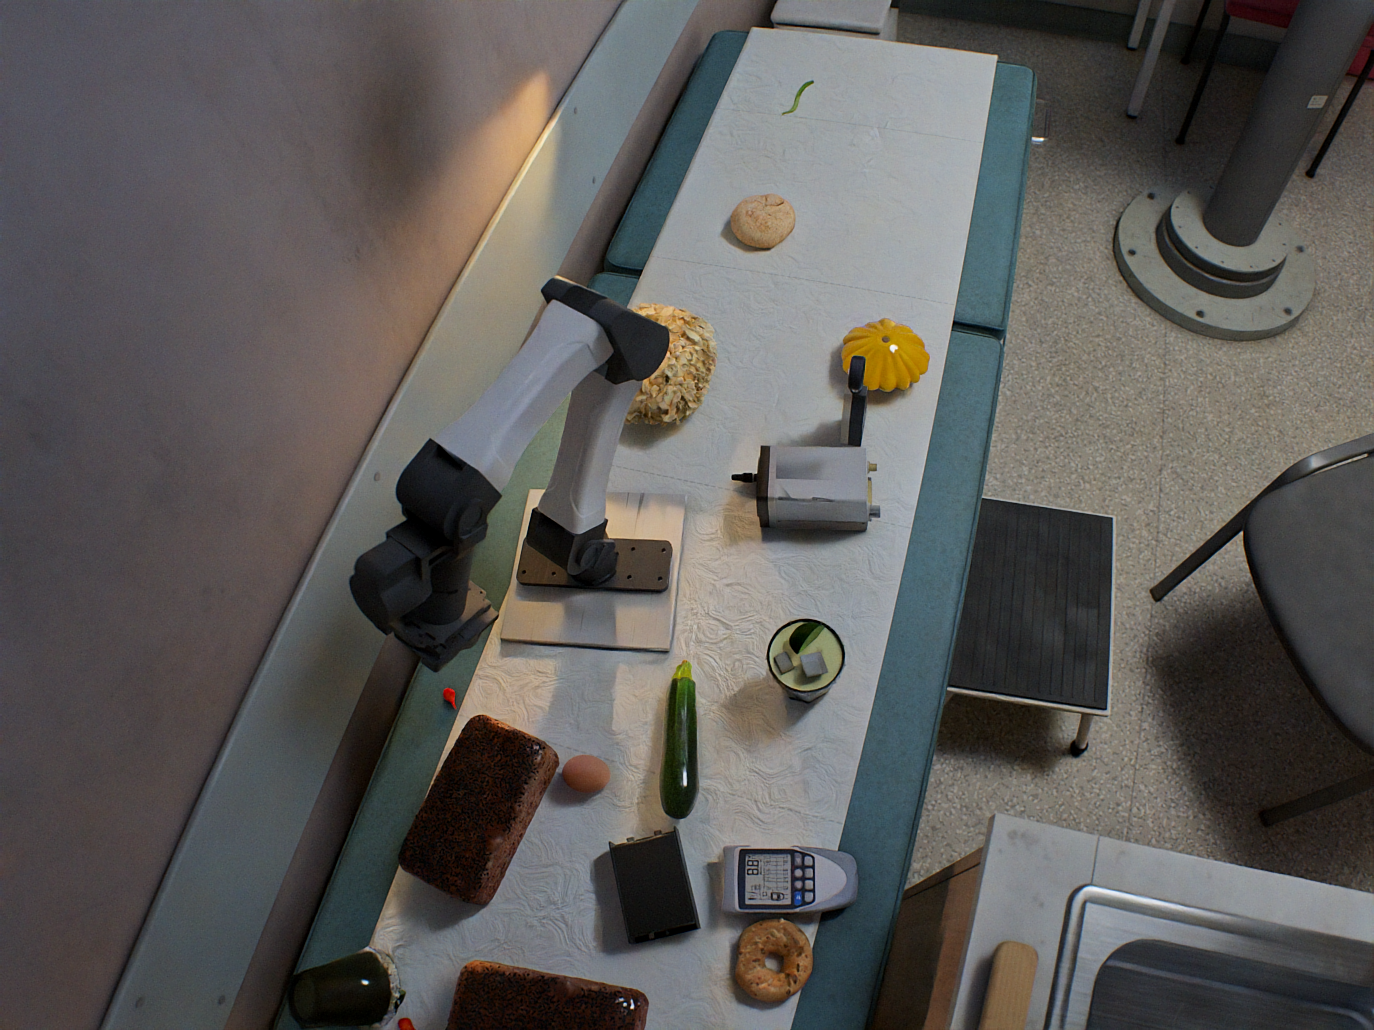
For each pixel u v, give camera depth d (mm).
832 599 1110
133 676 705
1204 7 2339
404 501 799
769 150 1501
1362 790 1297
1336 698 1217
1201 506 1852
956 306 1303
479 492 797
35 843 624
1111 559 1581
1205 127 2402
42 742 620
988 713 1705
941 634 1073
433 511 779
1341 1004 770
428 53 907
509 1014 853
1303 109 1627
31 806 617
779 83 1588
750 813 1000
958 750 1679
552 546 1021
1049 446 1962
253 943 915
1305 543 1306
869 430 1217
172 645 745
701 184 1478
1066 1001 698
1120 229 2181
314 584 919
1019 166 1434
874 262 1357
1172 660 1706
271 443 824
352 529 967
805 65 1607
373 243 905
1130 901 728
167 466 700
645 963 935
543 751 994
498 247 1142
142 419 663
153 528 698
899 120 1508
